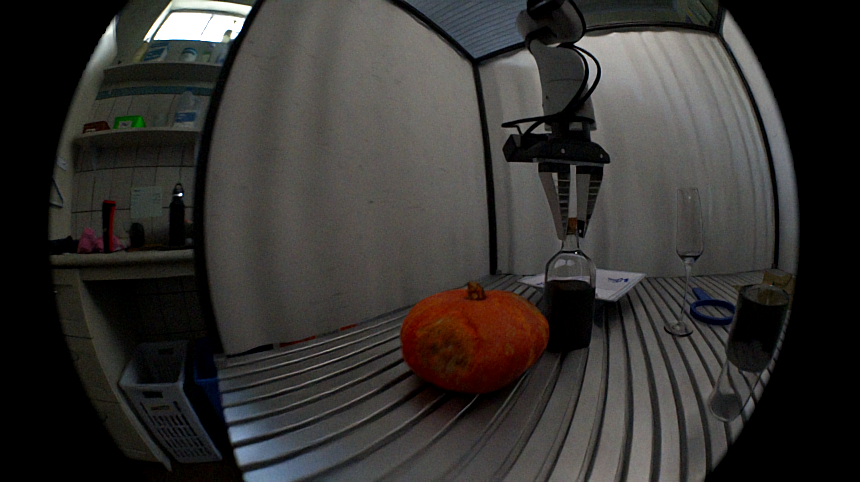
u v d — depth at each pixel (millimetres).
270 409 158
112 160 304
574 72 209
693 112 317
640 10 635
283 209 335
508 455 120
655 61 370
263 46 273
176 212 504
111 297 246
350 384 235
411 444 141
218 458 320
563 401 166
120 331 252
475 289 264
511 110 808
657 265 484
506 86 808
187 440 254
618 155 555
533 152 256
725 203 270
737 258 224
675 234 429
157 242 575
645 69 413
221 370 196
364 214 466
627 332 257
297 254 355
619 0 684
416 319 240
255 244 306
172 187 647
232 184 273
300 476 87
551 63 221
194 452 246
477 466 111
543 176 269
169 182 631
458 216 708
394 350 333
